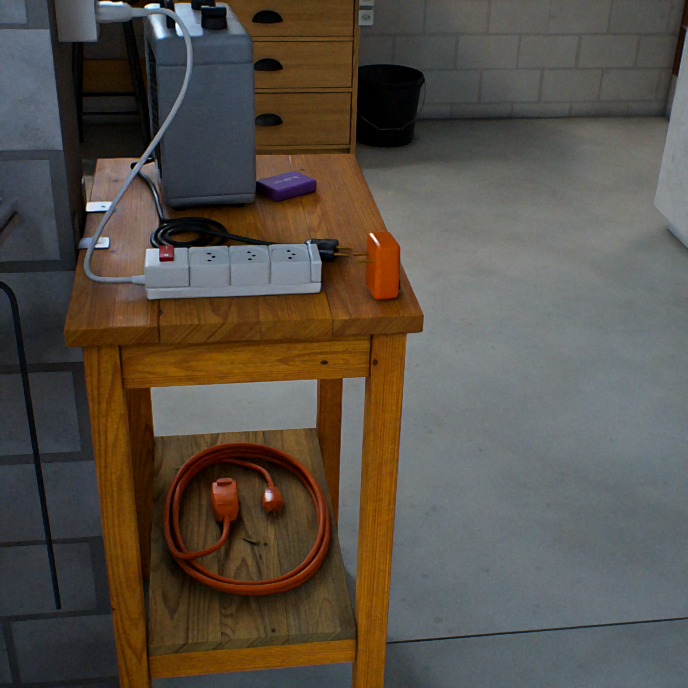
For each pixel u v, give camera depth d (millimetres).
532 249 3278
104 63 4042
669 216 3301
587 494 2191
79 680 1632
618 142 4222
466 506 2145
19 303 1298
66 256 1277
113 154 3931
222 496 1622
